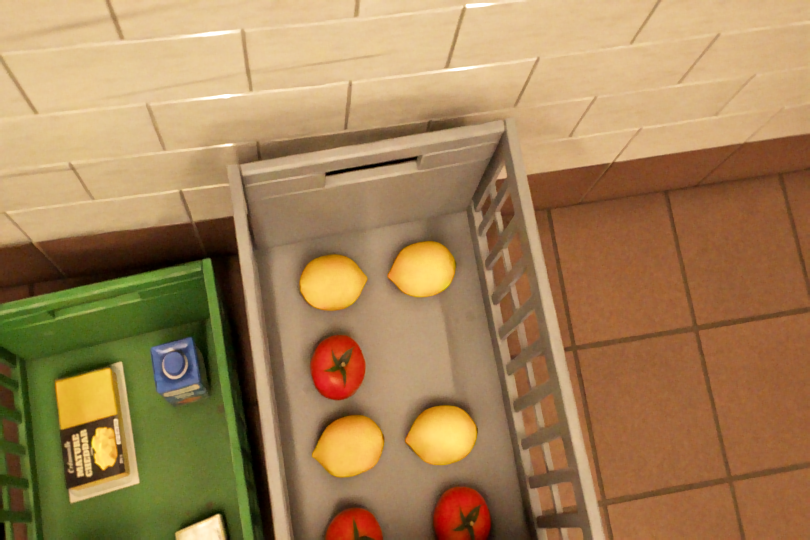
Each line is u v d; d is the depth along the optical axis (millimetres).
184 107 789
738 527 1202
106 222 1014
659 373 1241
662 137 1091
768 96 1032
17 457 1119
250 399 1167
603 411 1219
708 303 1274
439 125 927
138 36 674
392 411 957
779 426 1242
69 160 850
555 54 832
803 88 1029
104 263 1146
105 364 1151
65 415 1092
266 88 783
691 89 968
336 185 852
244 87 774
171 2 640
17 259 1076
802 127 1156
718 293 1280
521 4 732
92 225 1015
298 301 974
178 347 1045
